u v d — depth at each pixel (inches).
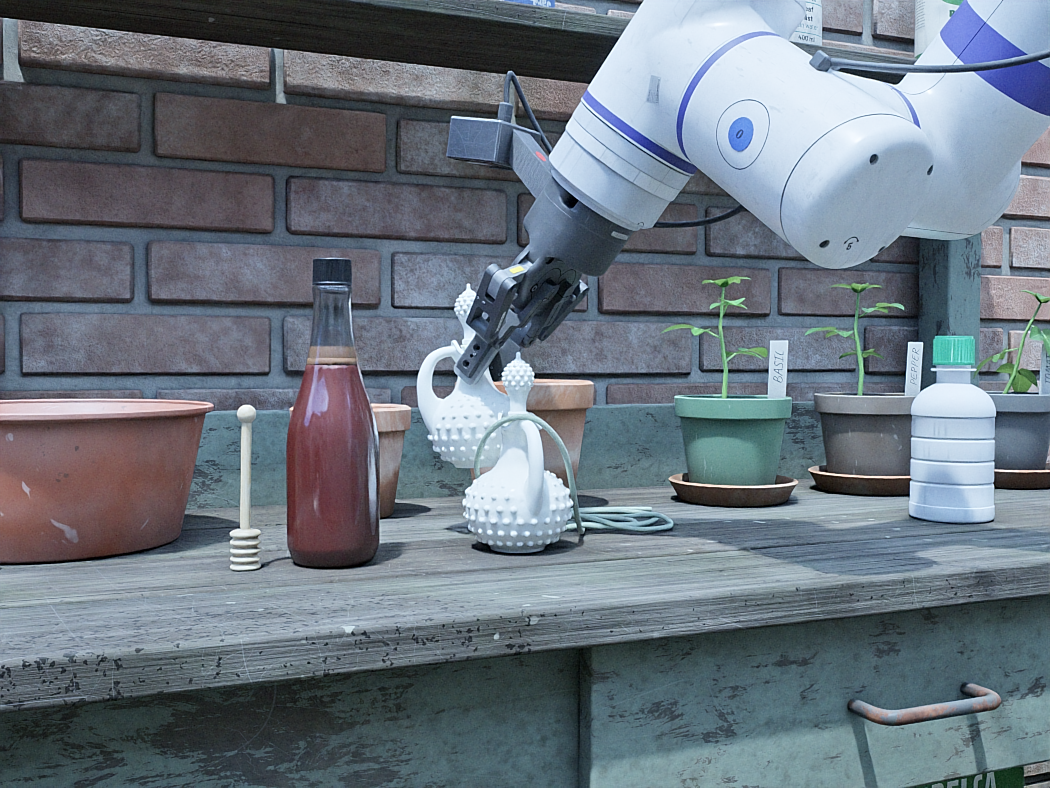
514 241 47.80
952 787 40.75
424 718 25.10
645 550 31.70
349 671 22.64
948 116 28.21
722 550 31.92
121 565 29.14
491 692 25.73
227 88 42.82
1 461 28.43
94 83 40.92
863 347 55.50
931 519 37.32
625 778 26.29
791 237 26.01
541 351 48.15
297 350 43.92
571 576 27.97
